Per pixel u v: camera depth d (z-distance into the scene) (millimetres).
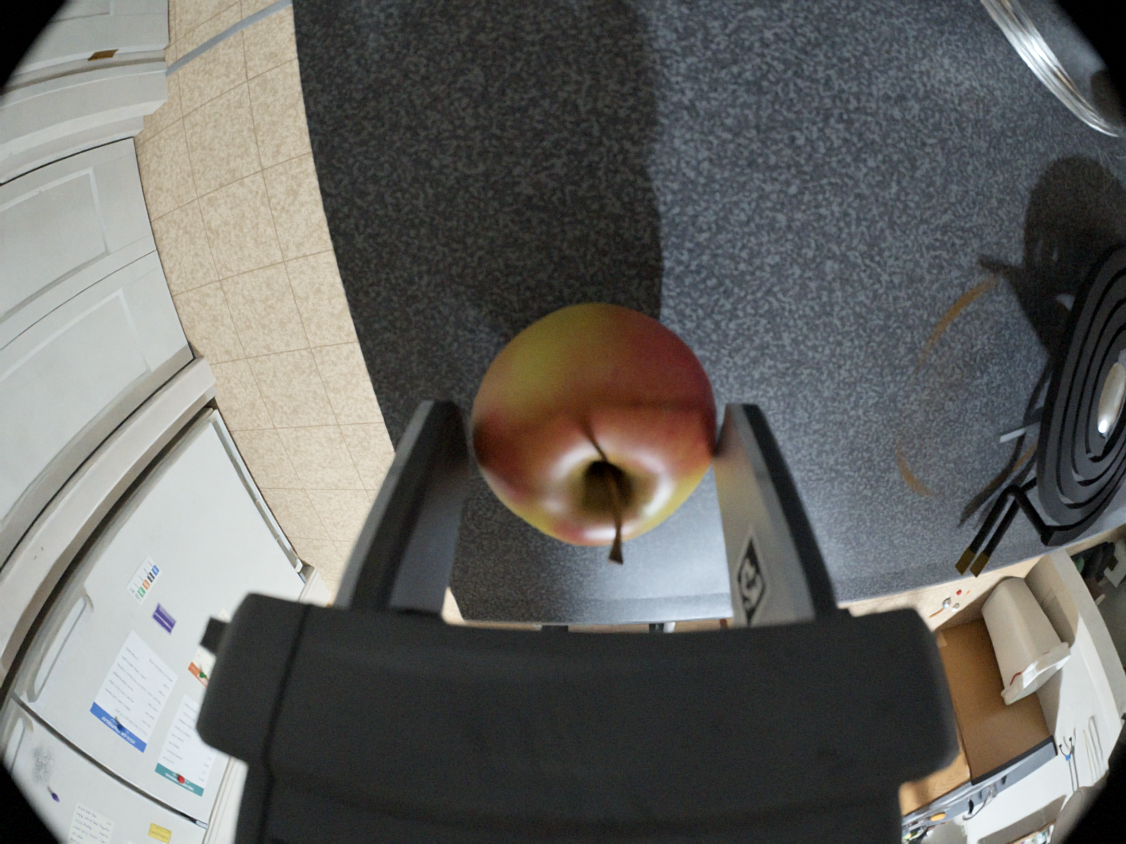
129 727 676
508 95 106
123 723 662
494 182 120
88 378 806
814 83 95
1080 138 72
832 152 105
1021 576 1437
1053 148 81
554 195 121
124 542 835
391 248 132
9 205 438
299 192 952
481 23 94
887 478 166
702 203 119
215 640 61
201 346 1206
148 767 679
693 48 95
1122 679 720
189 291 1102
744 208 118
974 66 76
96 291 801
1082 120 66
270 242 1024
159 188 916
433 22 94
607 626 586
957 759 1274
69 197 640
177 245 1019
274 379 1256
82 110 495
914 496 170
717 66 97
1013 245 106
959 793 1141
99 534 805
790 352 141
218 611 1149
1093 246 94
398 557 75
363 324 146
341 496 1498
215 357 1226
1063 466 116
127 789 569
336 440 1364
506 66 101
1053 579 1369
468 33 96
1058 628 1259
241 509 1330
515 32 96
